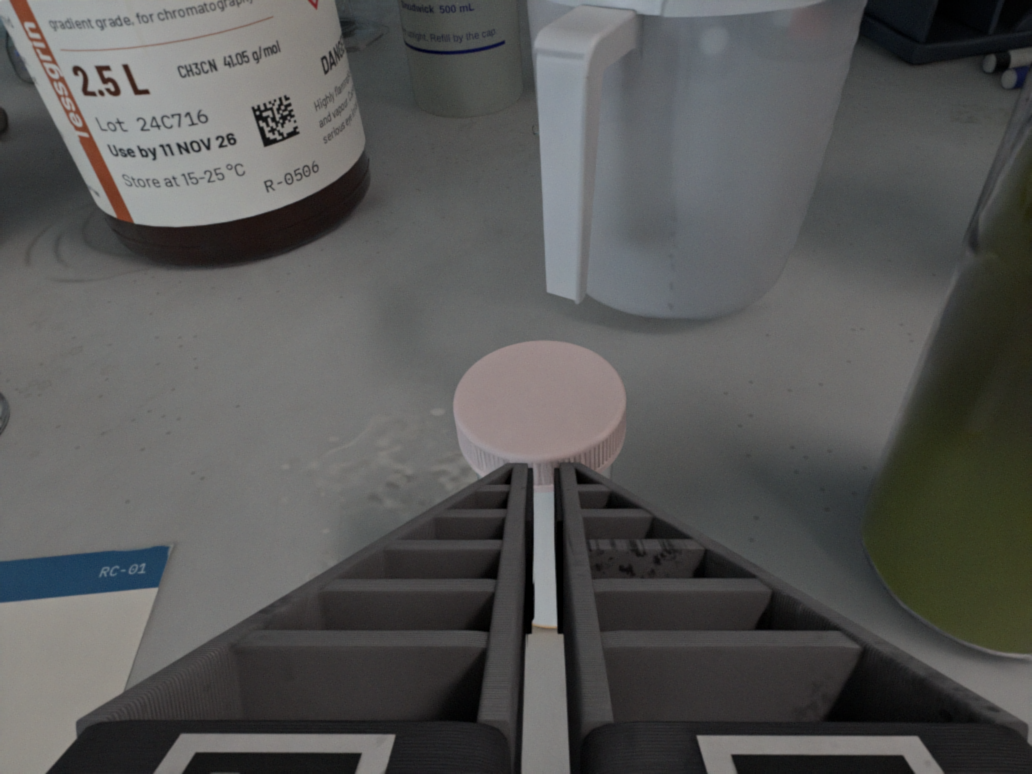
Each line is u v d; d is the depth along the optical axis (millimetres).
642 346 293
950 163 384
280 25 305
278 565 228
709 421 260
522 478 134
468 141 442
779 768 57
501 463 155
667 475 244
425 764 58
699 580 91
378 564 101
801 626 84
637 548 101
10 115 523
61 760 60
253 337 314
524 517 116
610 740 61
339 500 245
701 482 241
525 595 116
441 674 77
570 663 86
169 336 318
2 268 369
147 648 210
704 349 289
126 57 285
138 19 277
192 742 61
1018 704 183
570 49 192
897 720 72
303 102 328
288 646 76
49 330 327
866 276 317
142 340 317
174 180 320
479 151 431
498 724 63
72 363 309
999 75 462
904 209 354
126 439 273
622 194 254
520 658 90
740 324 299
